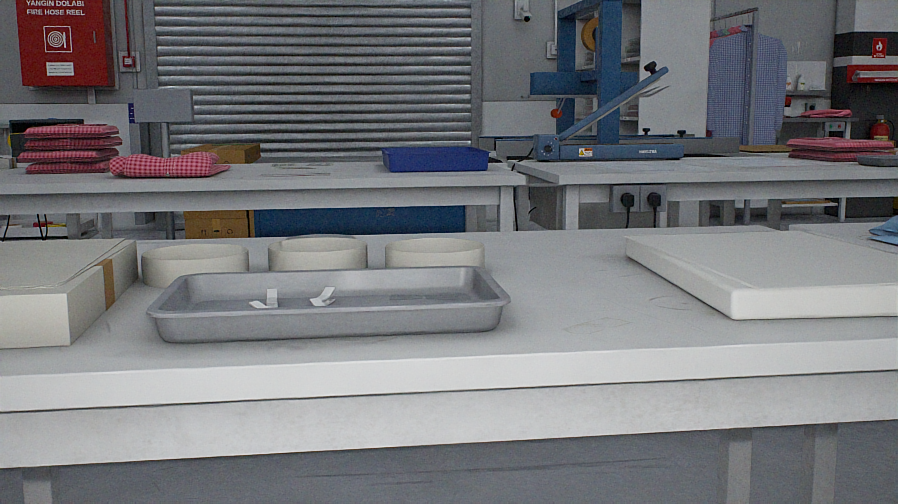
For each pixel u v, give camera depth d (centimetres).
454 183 253.6
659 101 539.7
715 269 89.0
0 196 242.0
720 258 95.5
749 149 388.9
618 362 70.8
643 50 533.6
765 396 77.3
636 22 580.2
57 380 65.3
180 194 248.1
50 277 78.2
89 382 65.6
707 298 85.7
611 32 344.2
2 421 69.2
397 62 739.7
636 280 99.1
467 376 69.3
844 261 93.1
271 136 735.9
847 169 272.5
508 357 69.5
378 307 73.6
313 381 67.8
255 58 724.5
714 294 83.9
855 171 268.9
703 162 312.2
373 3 729.8
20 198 242.8
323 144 742.4
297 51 727.9
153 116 345.3
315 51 729.8
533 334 75.7
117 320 81.8
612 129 350.2
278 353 70.3
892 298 80.6
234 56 722.8
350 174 265.5
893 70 772.3
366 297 88.8
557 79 377.0
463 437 74.3
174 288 81.5
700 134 546.3
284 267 101.5
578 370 70.5
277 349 71.5
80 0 683.1
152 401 66.5
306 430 72.5
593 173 262.9
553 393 74.7
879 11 763.0
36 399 65.3
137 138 694.3
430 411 73.6
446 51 743.5
